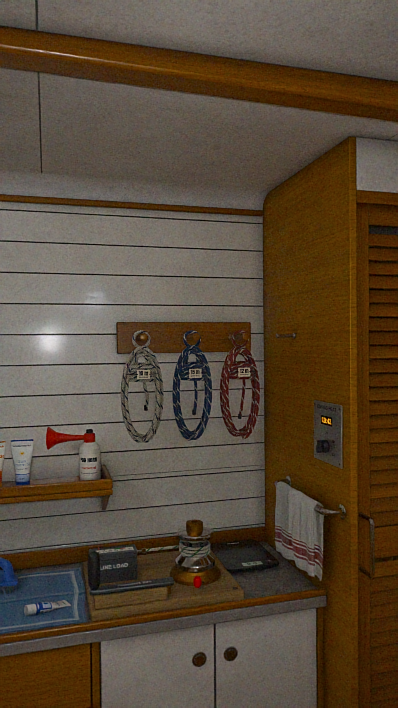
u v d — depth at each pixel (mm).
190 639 1388
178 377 1688
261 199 1846
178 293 1794
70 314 1702
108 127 1267
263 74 977
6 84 1054
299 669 1473
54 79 1037
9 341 1654
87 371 1719
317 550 1460
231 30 880
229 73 960
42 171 1583
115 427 1746
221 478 1846
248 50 941
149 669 1360
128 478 1760
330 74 1013
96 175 1625
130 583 1413
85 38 893
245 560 1669
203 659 1394
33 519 1682
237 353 1737
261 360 1880
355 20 856
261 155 1466
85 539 1726
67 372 1702
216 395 1836
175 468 1802
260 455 1883
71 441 1709
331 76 1014
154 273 1772
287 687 1464
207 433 1830
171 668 1376
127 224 1745
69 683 1308
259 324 1874
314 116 1217
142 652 1355
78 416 1714
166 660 1372
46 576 1609
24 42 867
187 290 1803
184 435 1703
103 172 1597
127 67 915
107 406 1738
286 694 1464
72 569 1656
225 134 1317
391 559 1561
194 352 1700
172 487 1800
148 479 1778
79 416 1714
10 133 1297
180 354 1800
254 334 1870
